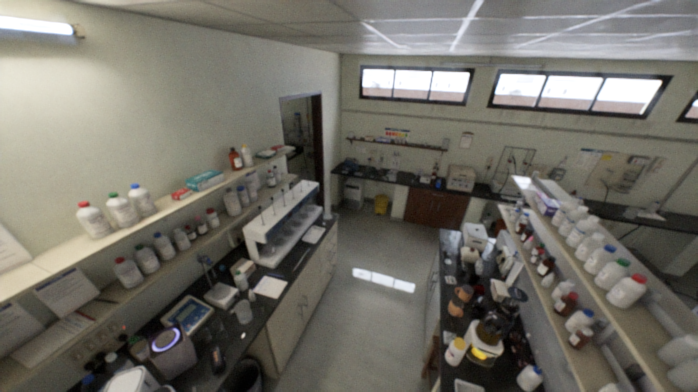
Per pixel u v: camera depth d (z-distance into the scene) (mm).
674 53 1850
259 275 1780
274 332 1654
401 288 2790
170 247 1356
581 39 1397
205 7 951
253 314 1498
